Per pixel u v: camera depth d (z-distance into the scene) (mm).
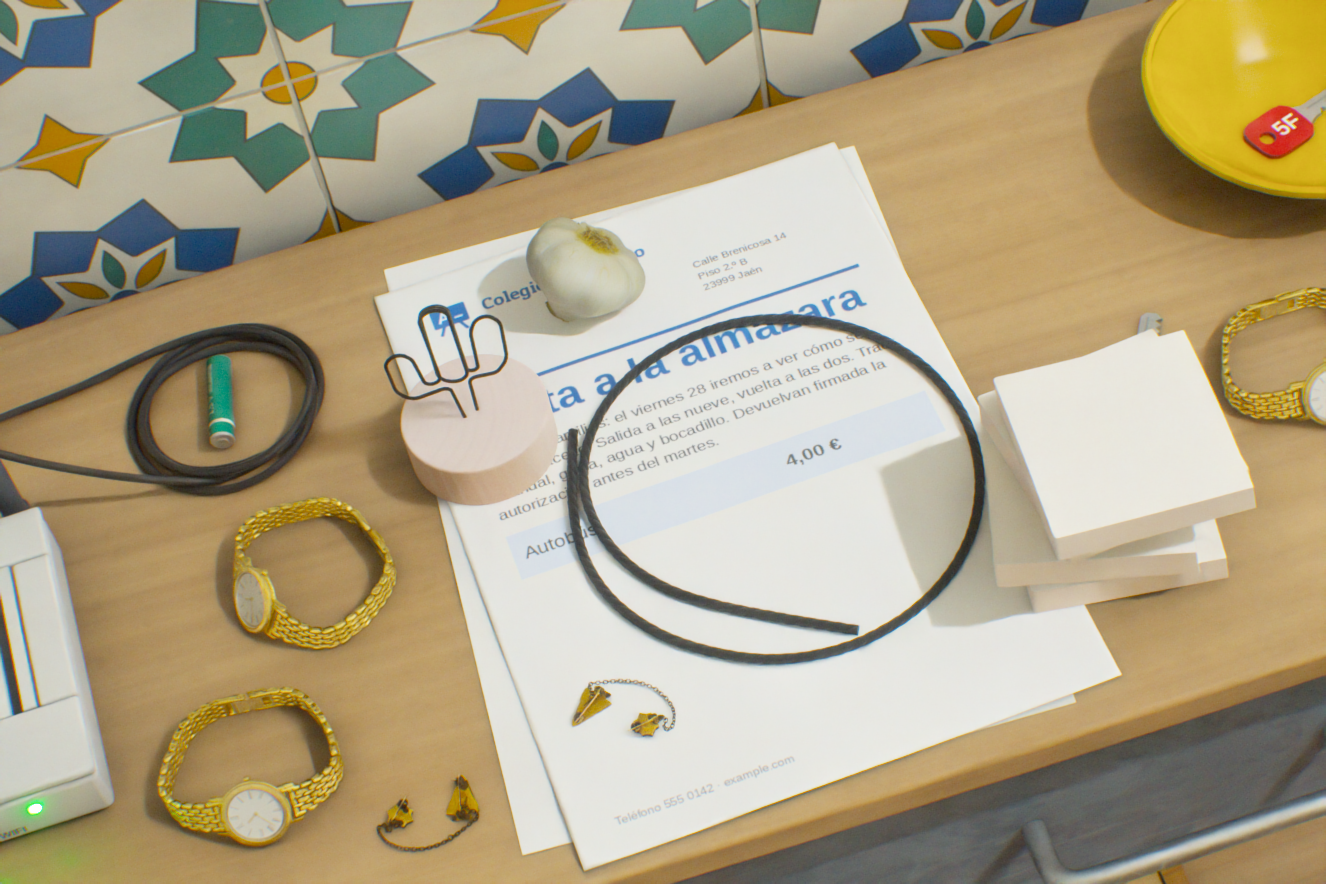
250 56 1083
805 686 984
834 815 955
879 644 991
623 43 1135
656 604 1014
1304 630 972
